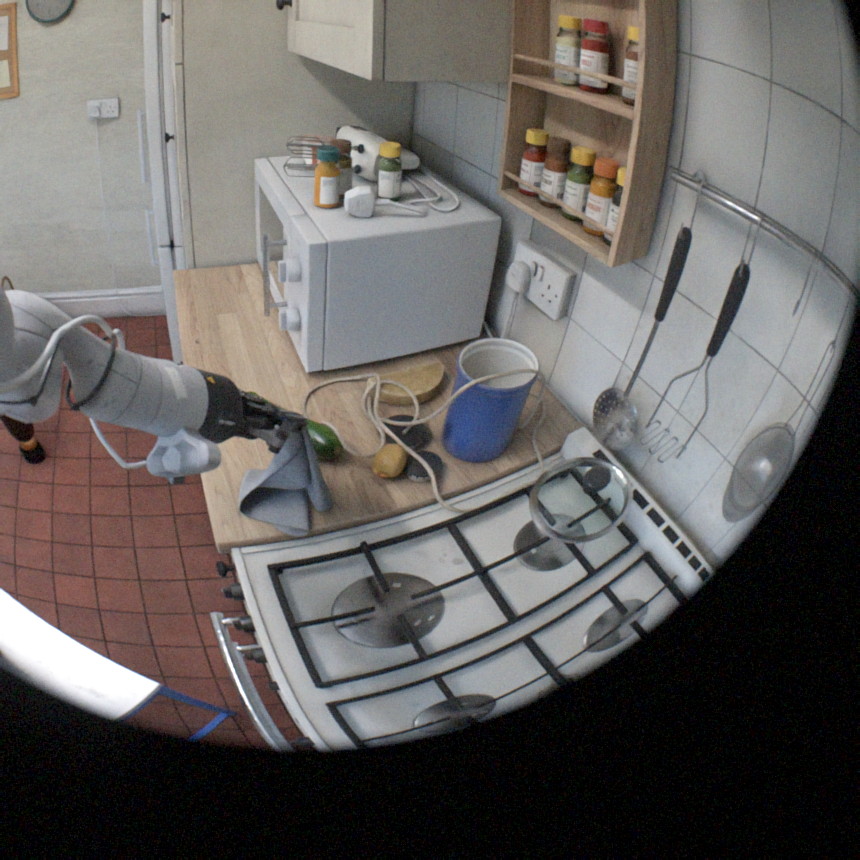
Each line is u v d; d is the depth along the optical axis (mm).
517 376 692
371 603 434
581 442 618
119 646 771
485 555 491
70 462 1571
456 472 641
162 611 977
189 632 906
